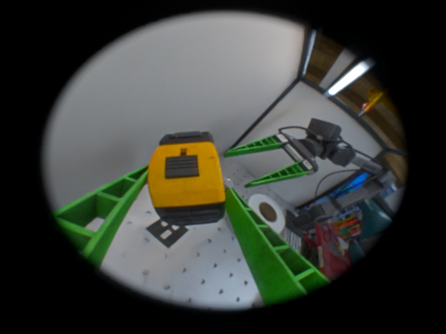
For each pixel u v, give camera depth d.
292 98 0.467
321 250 0.769
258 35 0.113
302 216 0.417
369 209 0.760
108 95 0.078
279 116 0.524
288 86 0.439
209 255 0.225
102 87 0.068
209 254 0.228
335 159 0.228
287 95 0.471
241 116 0.386
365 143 0.373
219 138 0.422
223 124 0.343
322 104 0.416
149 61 0.077
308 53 0.218
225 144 0.548
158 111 0.144
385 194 2.112
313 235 1.619
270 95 0.393
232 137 0.532
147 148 0.191
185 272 0.167
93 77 0.055
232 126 0.410
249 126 0.578
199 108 0.204
